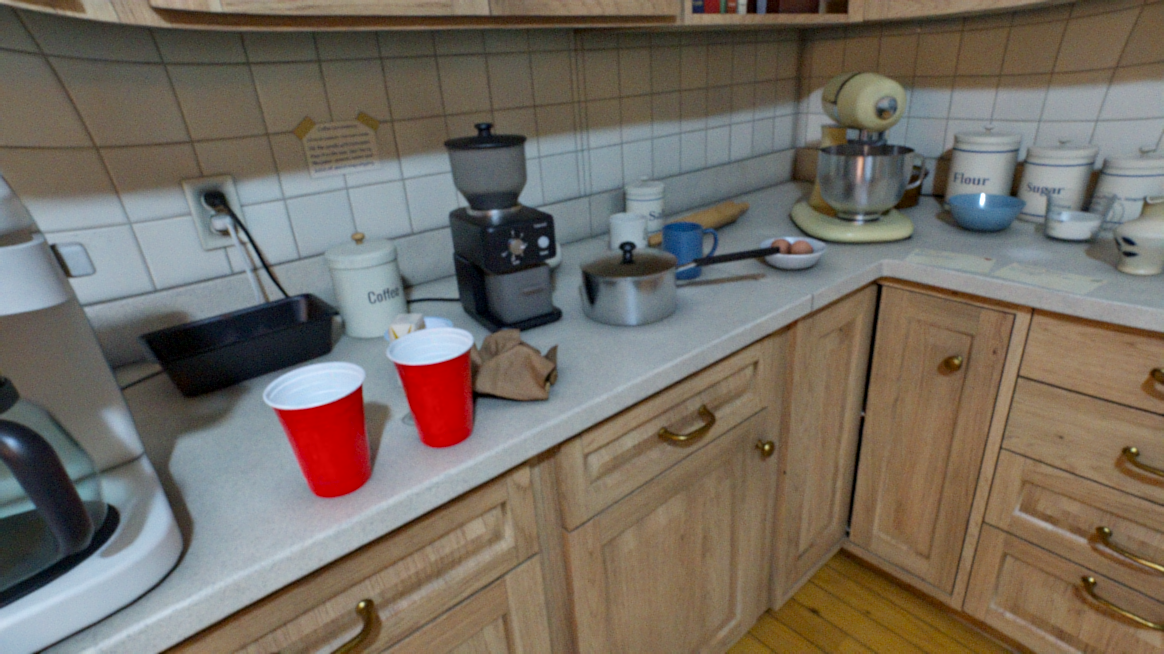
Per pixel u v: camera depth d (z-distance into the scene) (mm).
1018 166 1614
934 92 1719
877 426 1475
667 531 1079
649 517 1042
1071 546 1234
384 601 722
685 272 1227
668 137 1671
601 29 1329
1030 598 1327
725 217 1557
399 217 1234
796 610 1607
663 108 1630
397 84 1164
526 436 757
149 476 639
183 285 1023
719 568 1242
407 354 743
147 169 955
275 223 1089
